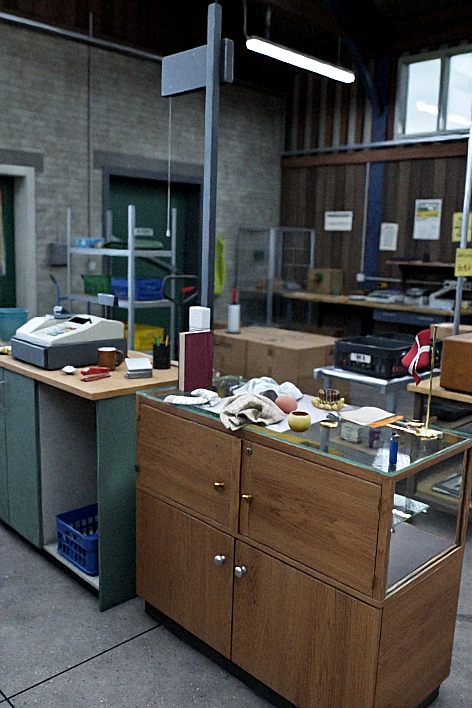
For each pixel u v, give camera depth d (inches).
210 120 98.43
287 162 322.45
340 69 254.86
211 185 100.19
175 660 86.68
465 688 82.33
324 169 307.32
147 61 259.79
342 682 68.41
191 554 85.85
